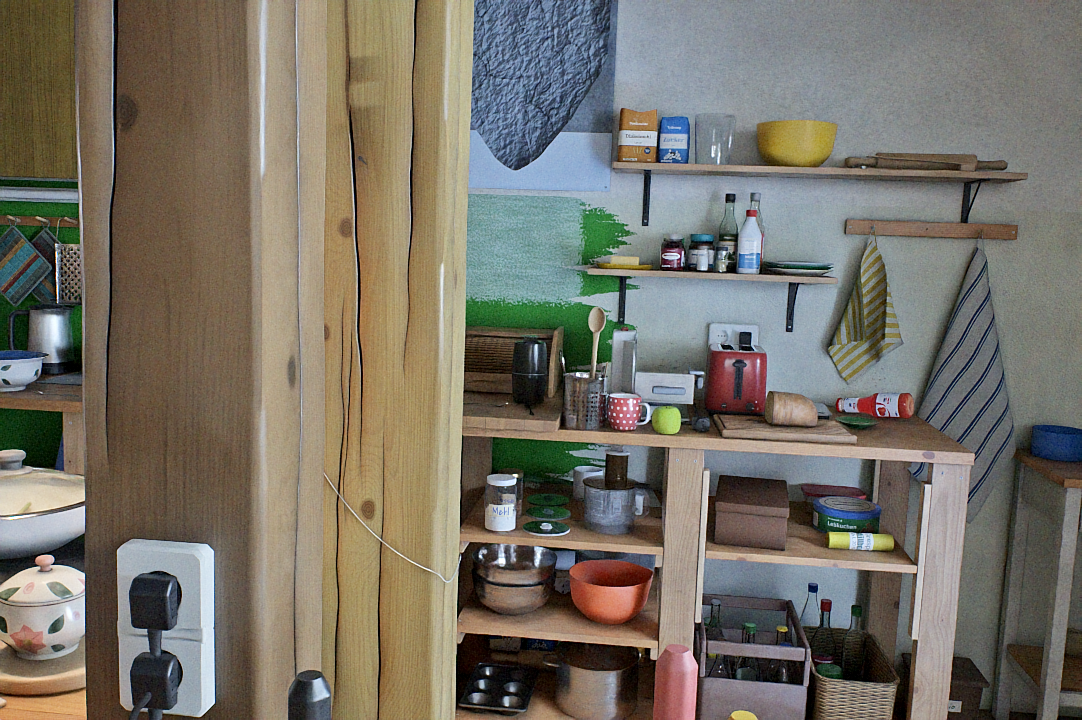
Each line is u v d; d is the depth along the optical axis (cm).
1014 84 289.4
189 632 84.8
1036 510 303.7
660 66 300.6
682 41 299.0
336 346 154.7
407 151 149.6
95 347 84.7
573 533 266.2
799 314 304.9
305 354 93.5
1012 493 303.9
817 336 305.0
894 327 294.3
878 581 304.7
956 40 289.8
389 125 149.4
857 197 298.5
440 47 147.1
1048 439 284.4
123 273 83.5
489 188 311.4
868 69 293.7
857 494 294.7
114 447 85.6
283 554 90.2
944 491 246.4
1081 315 295.1
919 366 302.5
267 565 86.5
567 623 269.7
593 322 263.1
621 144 293.0
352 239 152.3
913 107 293.5
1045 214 292.8
